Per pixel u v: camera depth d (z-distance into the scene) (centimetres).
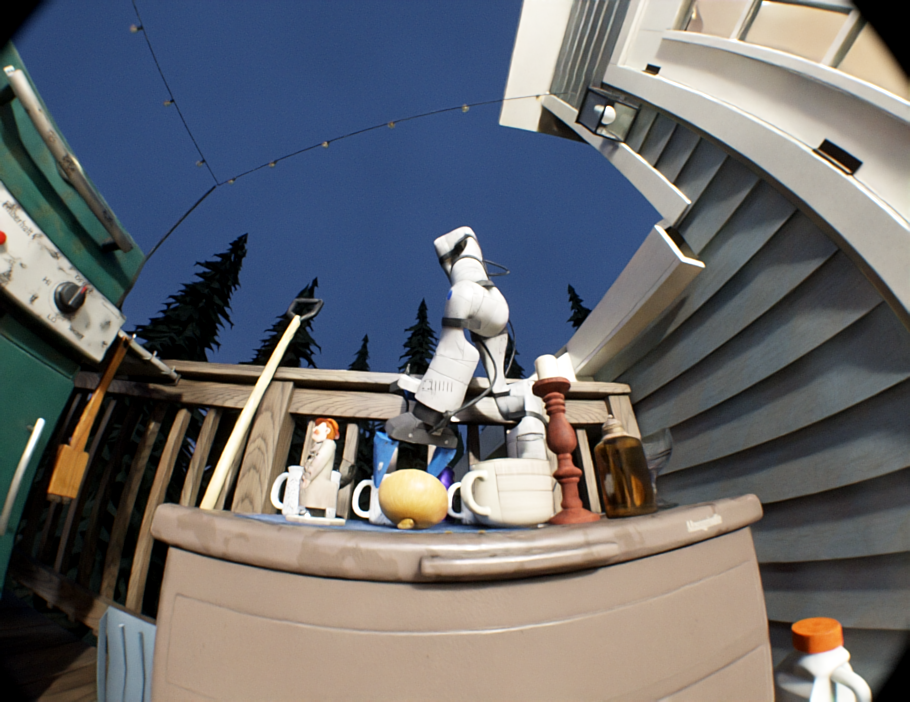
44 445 26.7
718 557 21.9
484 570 18.8
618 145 86.5
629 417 82.9
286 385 77.7
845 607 17.5
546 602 20.1
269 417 72.0
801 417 33.9
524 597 20.3
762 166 37.5
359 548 20.4
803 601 24.8
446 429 43.9
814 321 32.0
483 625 18.9
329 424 34.9
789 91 27.2
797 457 33.8
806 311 33.6
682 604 19.3
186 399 73.5
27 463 21.6
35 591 32.0
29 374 24.6
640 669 16.2
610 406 85.0
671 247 60.0
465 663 16.9
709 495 52.7
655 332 76.8
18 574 31.8
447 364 40.5
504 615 19.4
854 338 25.0
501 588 20.6
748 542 22.6
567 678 16.2
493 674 16.5
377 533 23.7
